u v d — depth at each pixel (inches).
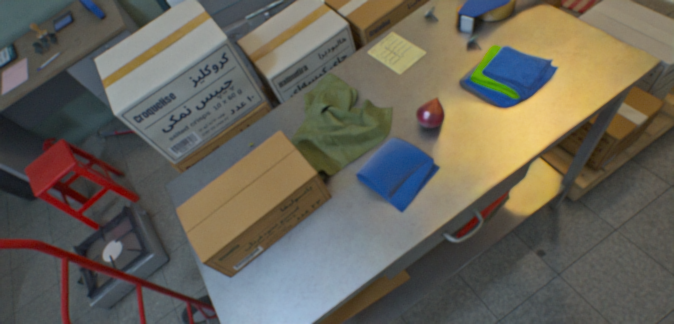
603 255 57.47
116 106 38.22
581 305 55.14
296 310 32.49
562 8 82.65
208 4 67.76
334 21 47.49
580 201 62.17
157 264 77.06
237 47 75.18
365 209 35.34
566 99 35.14
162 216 85.34
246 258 34.98
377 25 49.20
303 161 33.42
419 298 53.58
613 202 60.71
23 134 93.77
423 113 35.86
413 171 35.00
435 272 54.70
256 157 35.35
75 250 80.78
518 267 59.91
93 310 78.16
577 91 35.23
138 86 38.91
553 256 59.30
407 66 42.48
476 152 35.04
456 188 33.87
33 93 91.49
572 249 59.04
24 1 79.96
